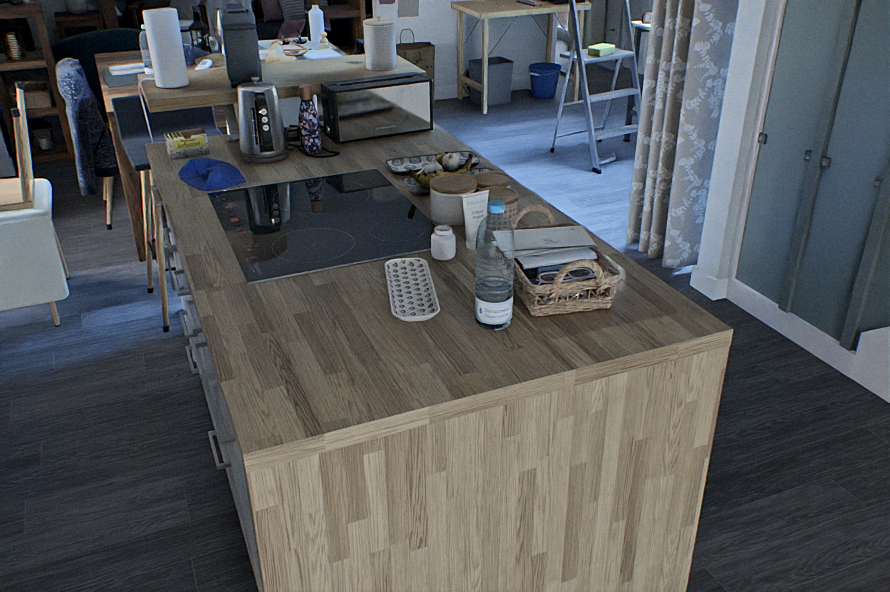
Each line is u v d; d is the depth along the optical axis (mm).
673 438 1786
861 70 2842
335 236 2133
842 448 2760
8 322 3566
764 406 2970
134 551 2382
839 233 3058
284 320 1755
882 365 2977
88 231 4427
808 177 3122
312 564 1531
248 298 1844
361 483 1491
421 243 2089
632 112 5590
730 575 2281
